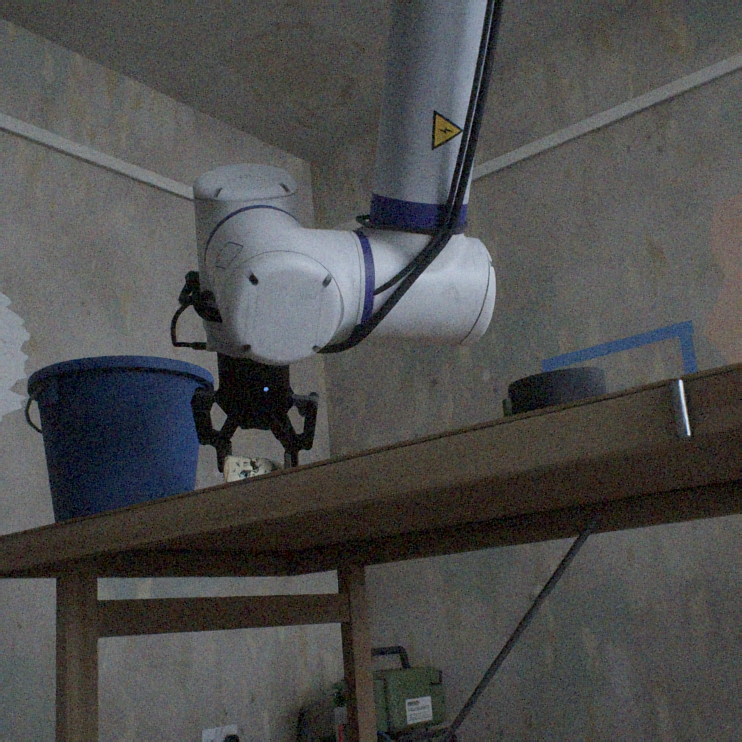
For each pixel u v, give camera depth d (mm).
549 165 3240
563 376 715
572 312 3101
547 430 658
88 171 3079
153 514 920
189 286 962
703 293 2828
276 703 3197
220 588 3120
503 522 1293
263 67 3311
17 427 2681
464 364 3345
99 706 2686
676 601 2746
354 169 3830
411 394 3477
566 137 3187
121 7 2945
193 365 1165
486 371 3281
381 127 820
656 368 2888
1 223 2787
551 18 3169
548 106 3277
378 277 814
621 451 622
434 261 828
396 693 2898
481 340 3314
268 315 778
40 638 2594
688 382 599
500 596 3118
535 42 3294
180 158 3416
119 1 2918
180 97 3450
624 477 1001
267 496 824
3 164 2837
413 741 2838
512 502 1133
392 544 1408
